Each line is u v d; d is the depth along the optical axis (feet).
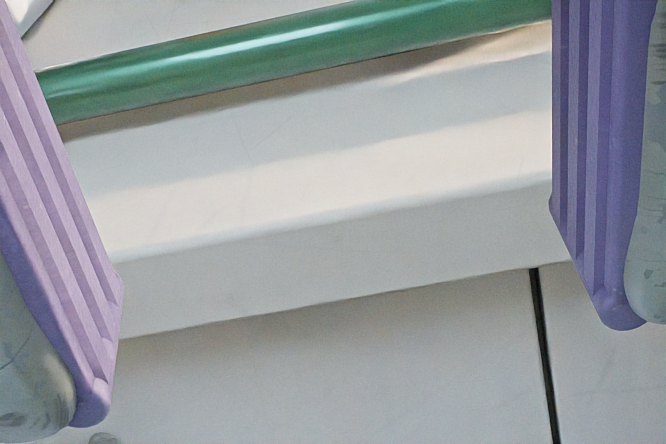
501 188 0.854
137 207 0.946
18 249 0.213
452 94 0.982
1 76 0.213
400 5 0.983
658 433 1.163
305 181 0.918
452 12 0.976
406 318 1.051
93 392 0.240
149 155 1.018
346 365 1.091
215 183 0.949
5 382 0.228
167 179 0.974
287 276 0.908
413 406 1.130
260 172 0.947
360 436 1.159
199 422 1.142
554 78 0.248
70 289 0.231
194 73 1.010
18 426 0.238
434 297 1.034
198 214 0.914
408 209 0.865
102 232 0.925
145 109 1.100
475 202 0.861
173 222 0.913
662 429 1.159
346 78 1.055
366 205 0.869
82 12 1.366
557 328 1.062
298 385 1.108
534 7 0.970
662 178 0.215
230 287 0.915
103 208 0.958
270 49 0.998
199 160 0.989
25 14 1.343
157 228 0.911
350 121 0.984
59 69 1.035
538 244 0.890
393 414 1.138
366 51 0.999
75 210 0.251
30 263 0.216
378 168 0.908
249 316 0.937
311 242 0.885
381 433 1.157
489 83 0.983
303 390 1.113
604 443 1.172
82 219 0.253
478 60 1.023
